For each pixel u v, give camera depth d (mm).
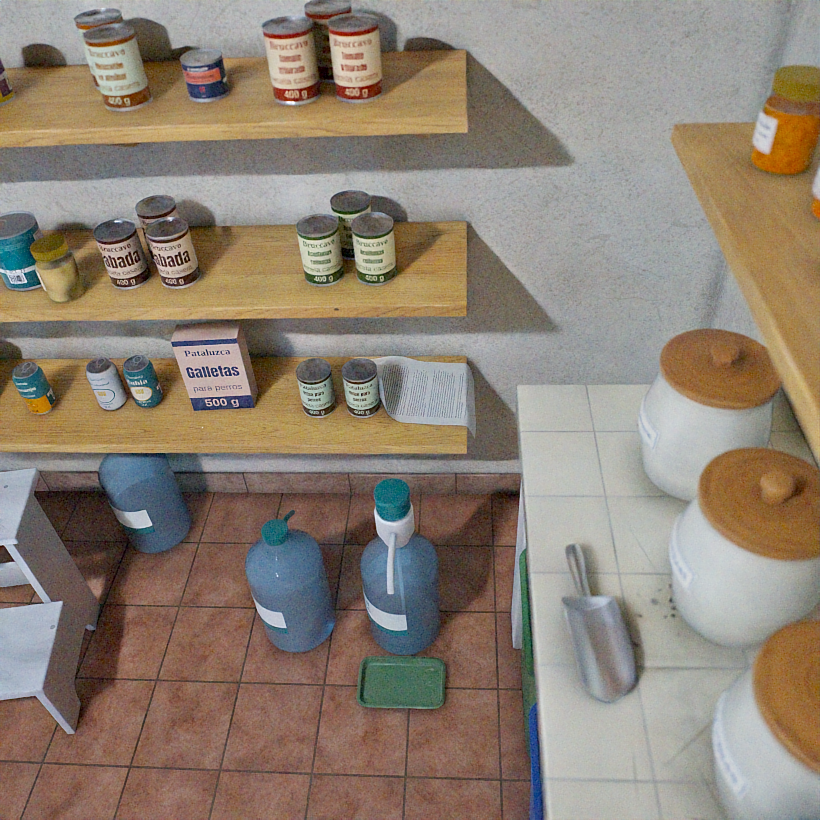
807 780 678
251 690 1749
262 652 1819
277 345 1825
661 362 1054
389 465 2098
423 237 1526
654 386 1094
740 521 846
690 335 1092
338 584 1949
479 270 1651
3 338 1853
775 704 693
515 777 1578
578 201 1527
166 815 1557
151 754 1651
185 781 1605
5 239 1382
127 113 1195
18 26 1347
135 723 1704
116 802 1580
